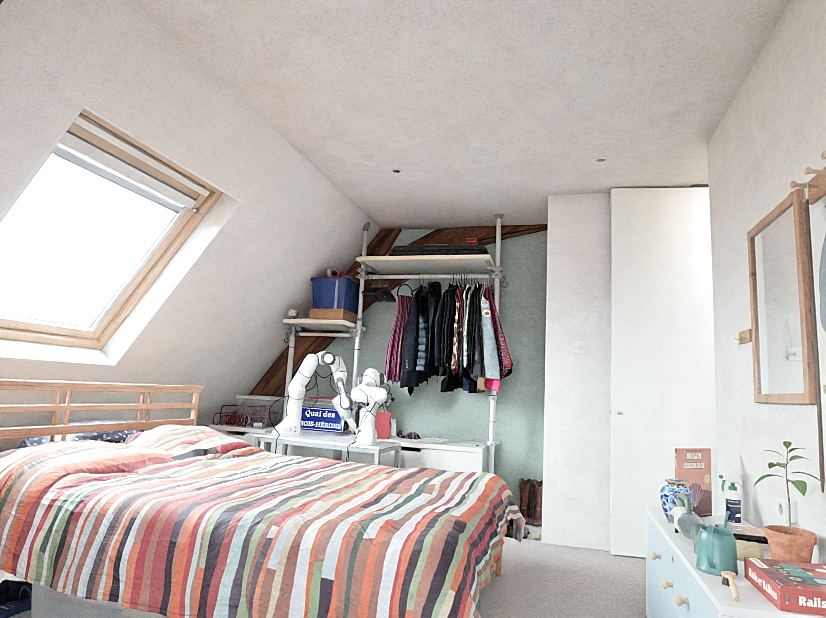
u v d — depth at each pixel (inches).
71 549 69.04
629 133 111.92
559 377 140.62
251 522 65.68
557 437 138.25
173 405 126.50
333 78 97.90
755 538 69.42
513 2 76.04
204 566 63.76
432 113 108.61
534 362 169.85
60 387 97.05
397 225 185.39
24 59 73.04
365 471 107.87
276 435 148.36
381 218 178.63
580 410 137.84
